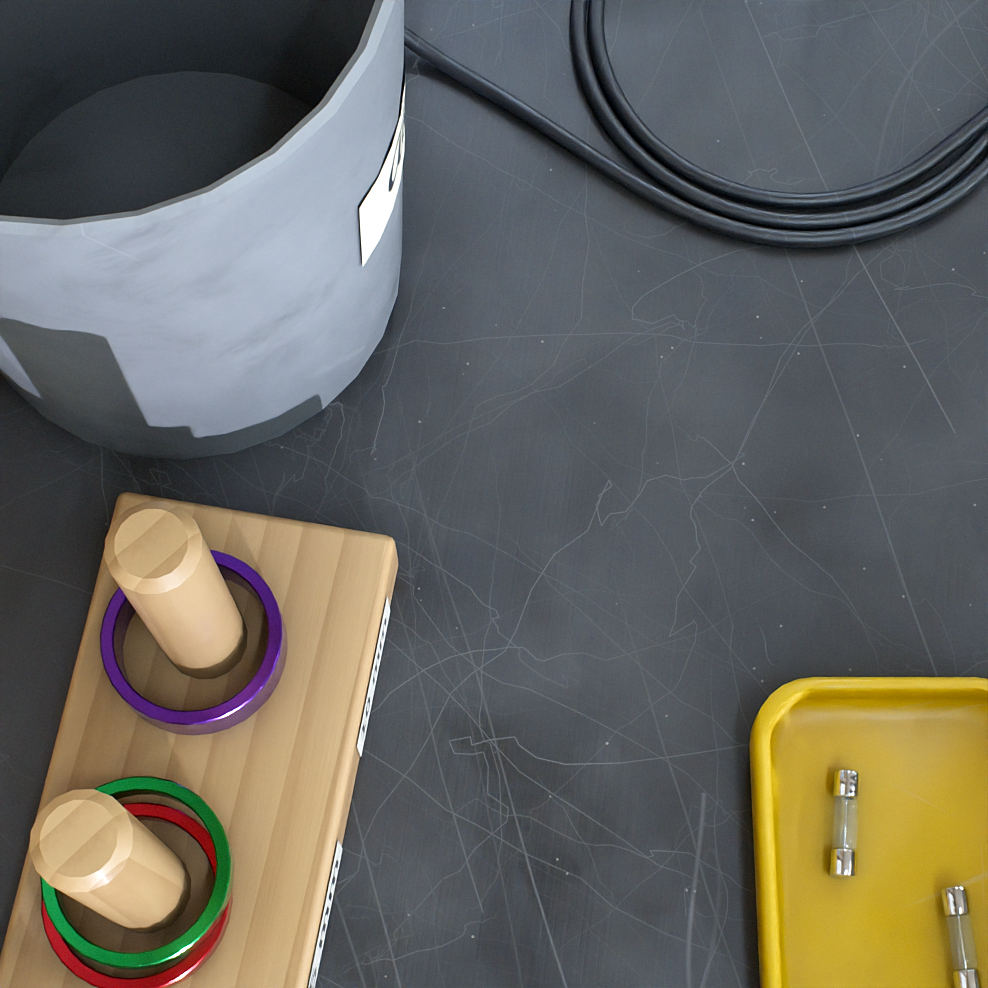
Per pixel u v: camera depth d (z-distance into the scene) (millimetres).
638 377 406
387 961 367
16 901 356
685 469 399
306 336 361
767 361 407
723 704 383
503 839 375
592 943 368
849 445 401
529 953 368
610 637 387
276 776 363
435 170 421
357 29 371
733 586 391
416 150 423
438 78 428
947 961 364
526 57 430
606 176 421
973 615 389
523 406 403
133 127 420
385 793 378
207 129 420
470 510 396
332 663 370
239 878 357
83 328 327
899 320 410
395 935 369
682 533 394
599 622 388
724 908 370
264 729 365
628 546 394
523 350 408
